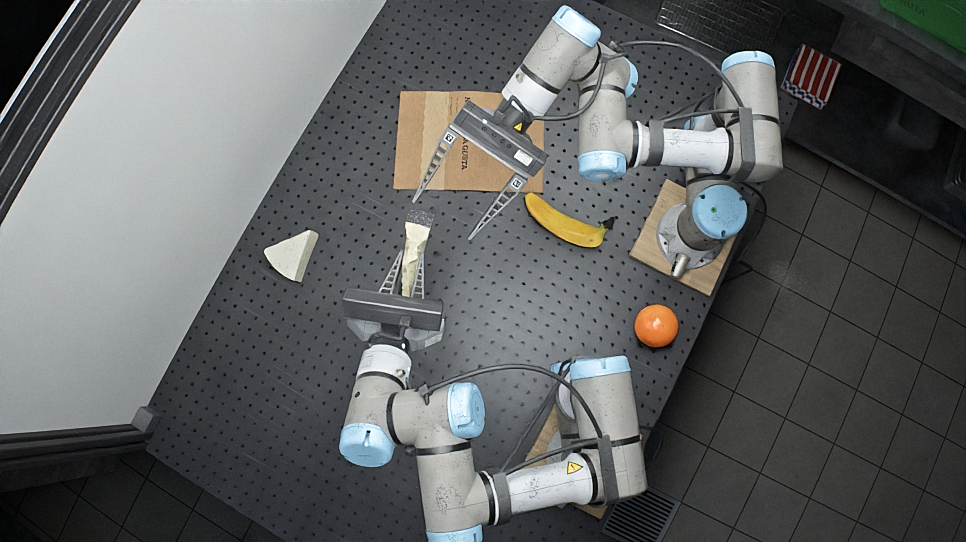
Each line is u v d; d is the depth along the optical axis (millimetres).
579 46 779
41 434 897
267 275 1253
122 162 834
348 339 1227
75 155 742
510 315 1228
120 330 1011
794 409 2034
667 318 1147
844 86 2025
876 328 2073
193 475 1185
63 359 896
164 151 911
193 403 1211
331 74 1295
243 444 1195
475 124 795
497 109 794
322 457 1187
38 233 739
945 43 1300
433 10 1349
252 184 1212
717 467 2008
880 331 2071
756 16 2058
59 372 898
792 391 2045
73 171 752
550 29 784
